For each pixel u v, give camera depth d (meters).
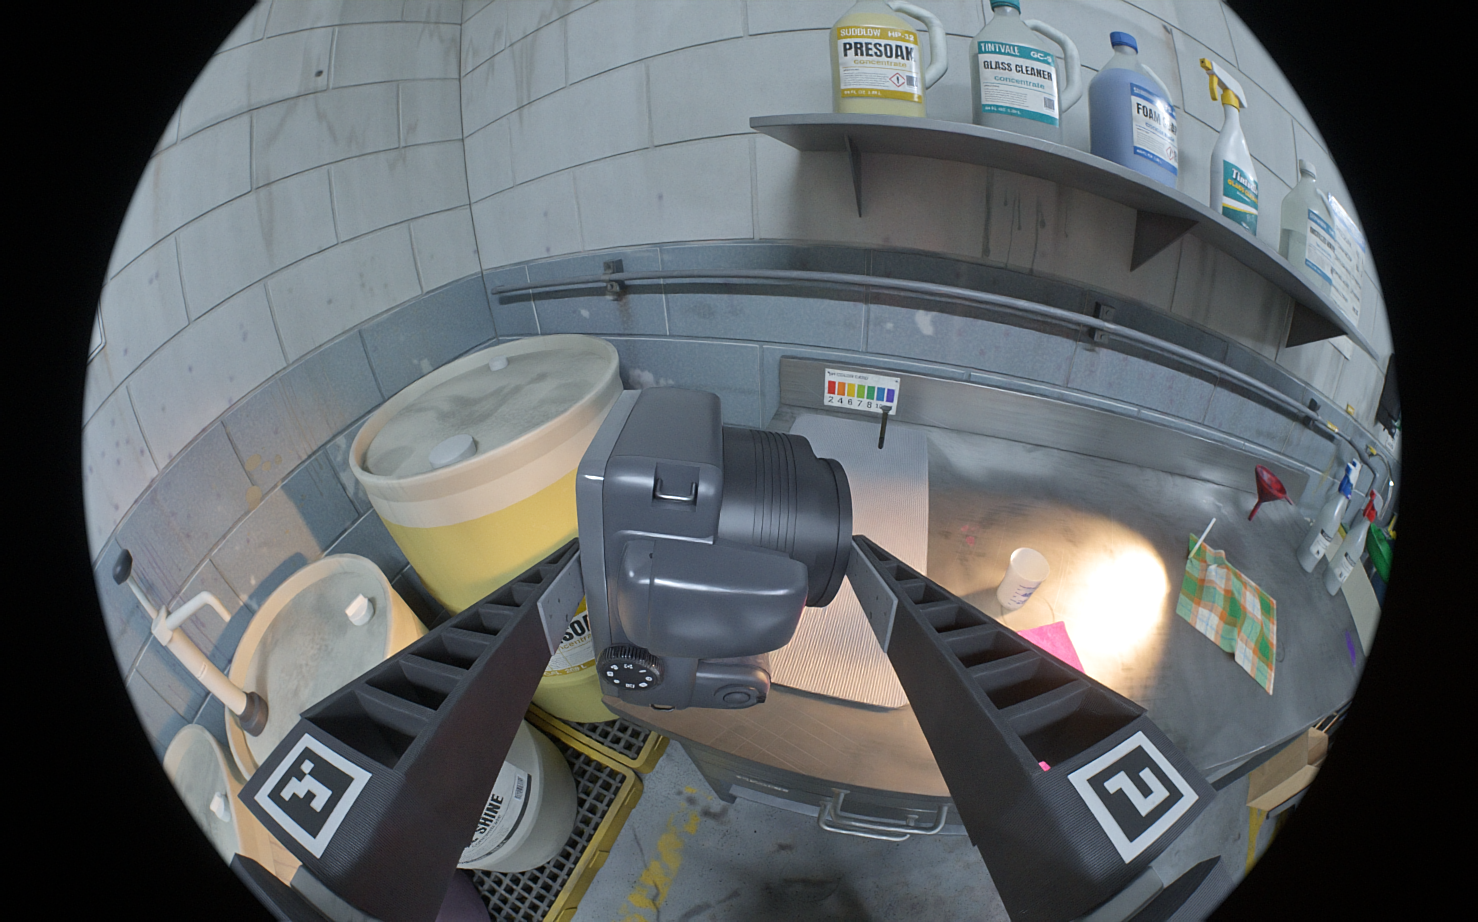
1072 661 0.312
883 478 0.615
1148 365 0.505
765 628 0.096
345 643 0.378
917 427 0.739
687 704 0.136
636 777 0.842
